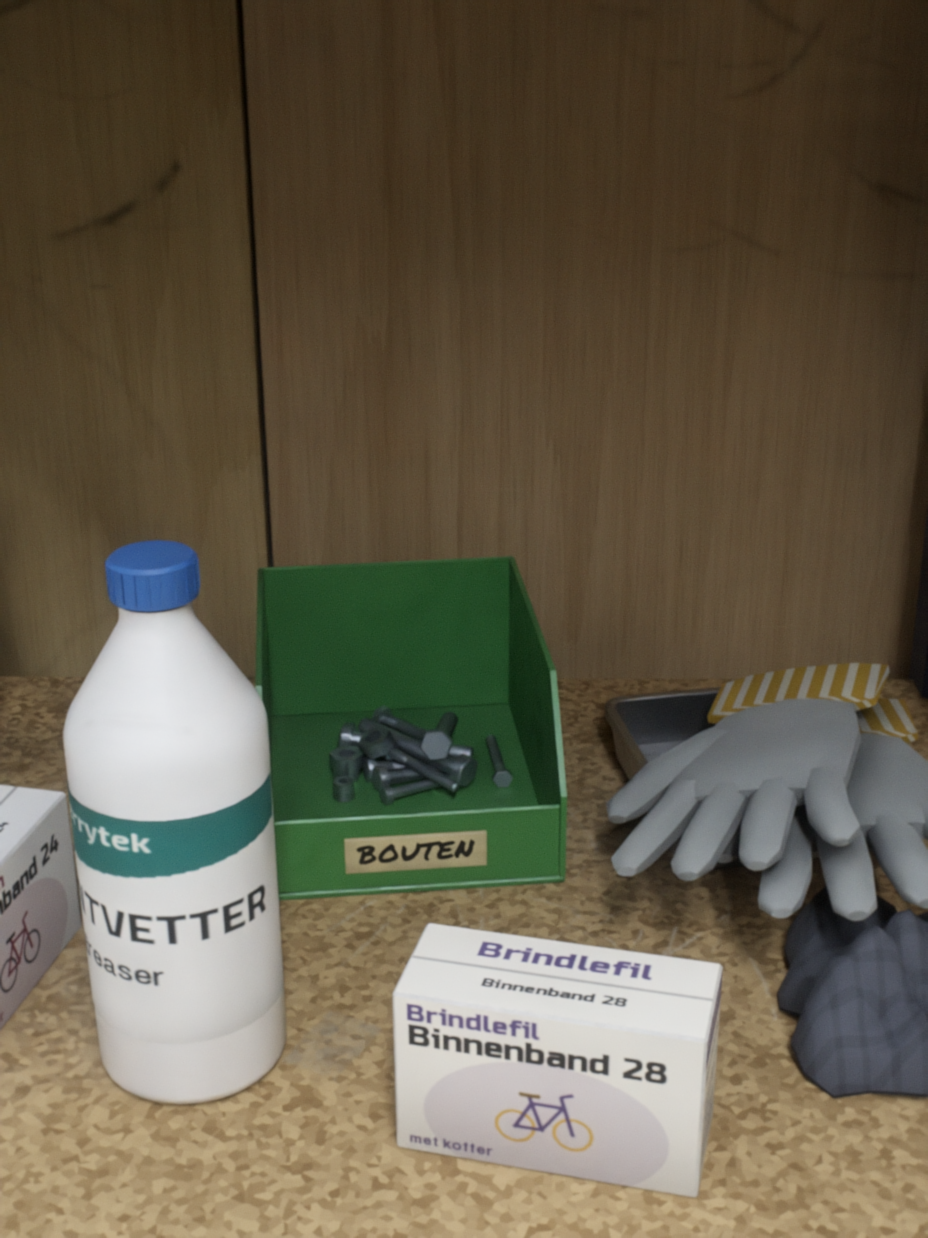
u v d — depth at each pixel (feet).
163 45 3.136
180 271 3.306
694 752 2.822
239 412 3.419
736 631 3.588
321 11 3.106
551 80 3.146
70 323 3.353
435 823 2.696
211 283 3.314
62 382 3.402
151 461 3.465
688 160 3.199
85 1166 2.155
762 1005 2.459
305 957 2.579
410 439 3.434
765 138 3.179
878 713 2.973
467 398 3.397
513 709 3.277
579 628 3.594
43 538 3.539
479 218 3.252
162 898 2.117
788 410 3.391
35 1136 2.208
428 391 3.393
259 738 2.134
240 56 3.153
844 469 3.438
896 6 3.079
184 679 2.066
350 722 3.282
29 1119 2.239
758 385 3.372
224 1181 2.128
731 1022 2.422
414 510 3.495
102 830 2.099
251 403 3.411
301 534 3.522
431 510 3.494
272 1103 2.266
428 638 3.275
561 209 3.242
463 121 3.180
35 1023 2.431
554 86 3.151
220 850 2.117
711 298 3.304
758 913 2.681
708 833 2.490
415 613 3.251
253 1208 2.084
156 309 3.338
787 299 3.301
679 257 3.273
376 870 2.718
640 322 3.326
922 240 3.249
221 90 3.167
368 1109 2.254
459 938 2.194
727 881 2.769
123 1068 2.256
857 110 3.155
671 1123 2.055
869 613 3.565
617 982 2.102
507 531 3.509
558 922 2.662
